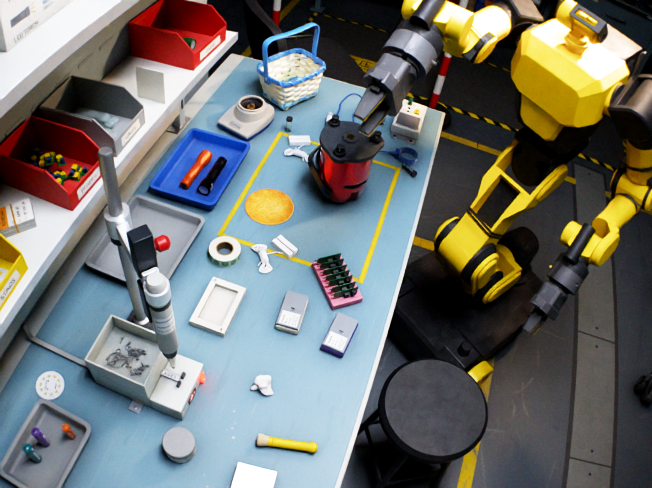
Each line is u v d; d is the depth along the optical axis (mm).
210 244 1240
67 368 1021
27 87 522
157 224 1279
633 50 1178
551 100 1224
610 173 2979
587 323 2248
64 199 811
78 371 1021
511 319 2003
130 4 659
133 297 1012
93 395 995
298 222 1344
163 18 1184
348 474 1733
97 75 1036
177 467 935
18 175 809
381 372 1992
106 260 1195
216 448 971
